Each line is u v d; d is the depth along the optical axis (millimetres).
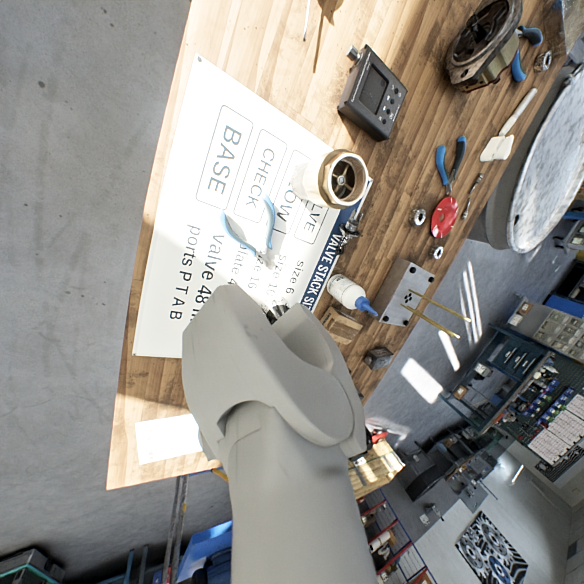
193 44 207
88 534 1611
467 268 2365
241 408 122
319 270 408
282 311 327
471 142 438
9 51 568
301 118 283
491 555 3682
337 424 107
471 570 3365
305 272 396
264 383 101
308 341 174
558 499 5809
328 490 87
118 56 669
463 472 5463
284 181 310
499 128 458
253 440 101
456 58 312
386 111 302
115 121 738
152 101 758
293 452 92
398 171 390
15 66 584
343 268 434
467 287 2572
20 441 1066
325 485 88
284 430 96
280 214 329
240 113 250
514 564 3665
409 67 312
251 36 223
